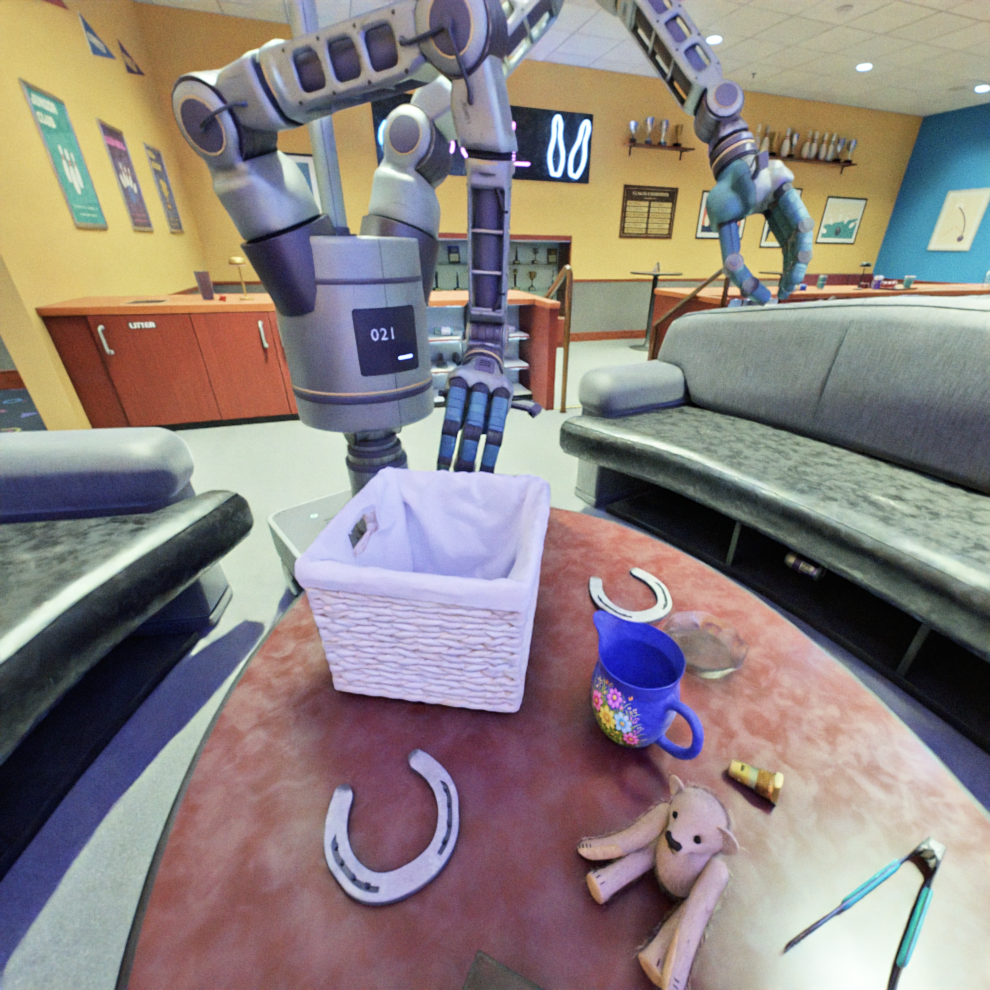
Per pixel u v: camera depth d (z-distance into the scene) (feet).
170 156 16.224
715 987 1.215
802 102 23.535
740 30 16.233
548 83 19.637
